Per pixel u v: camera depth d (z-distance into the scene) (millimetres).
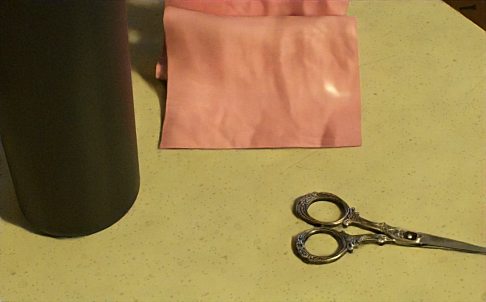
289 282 529
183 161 604
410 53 671
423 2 715
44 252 555
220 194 581
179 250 551
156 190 587
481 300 511
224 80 637
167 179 593
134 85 662
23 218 575
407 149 601
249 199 577
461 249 535
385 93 641
